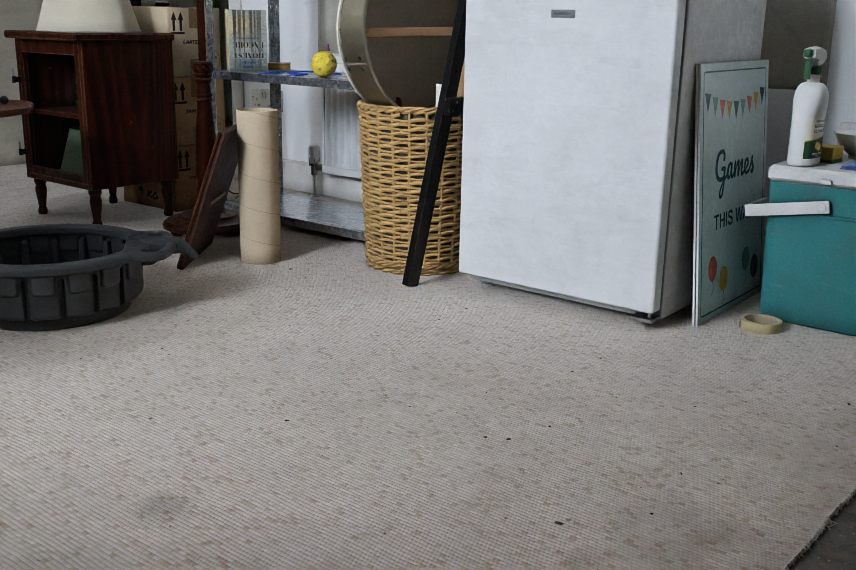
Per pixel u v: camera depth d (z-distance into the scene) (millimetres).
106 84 3028
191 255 2299
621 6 2062
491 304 2370
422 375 1891
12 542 1271
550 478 1477
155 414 1684
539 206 2292
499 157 2337
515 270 2373
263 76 3052
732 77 2244
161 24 3253
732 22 2219
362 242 2994
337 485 1442
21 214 3308
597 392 1822
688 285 2295
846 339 2157
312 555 1254
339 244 2962
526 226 2327
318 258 2787
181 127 3352
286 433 1618
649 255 2136
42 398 1744
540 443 1598
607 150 2150
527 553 1268
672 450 1581
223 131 2554
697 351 2060
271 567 1225
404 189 2560
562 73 2183
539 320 2251
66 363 1919
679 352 2051
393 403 1752
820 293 2203
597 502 1406
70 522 1323
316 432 1624
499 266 2402
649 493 1436
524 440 1608
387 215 2586
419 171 2529
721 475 1497
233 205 3283
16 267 2020
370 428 1644
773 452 1581
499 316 2276
